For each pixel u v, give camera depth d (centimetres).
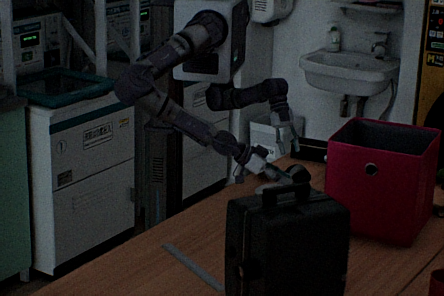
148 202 309.6
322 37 480.3
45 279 385.9
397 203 243.8
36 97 365.9
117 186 404.2
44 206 370.9
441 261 239.0
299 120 490.3
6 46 355.7
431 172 256.5
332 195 252.0
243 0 292.8
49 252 376.8
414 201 242.2
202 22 265.2
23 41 394.9
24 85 390.2
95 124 381.6
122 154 402.6
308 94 494.4
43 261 380.5
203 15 267.9
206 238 248.6
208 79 283.3
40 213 373.5
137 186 450.0
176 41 260.2
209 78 283.1
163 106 247.6
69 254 384.3
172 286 220.7
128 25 457.1
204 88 450.9
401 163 240.1
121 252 238.3
